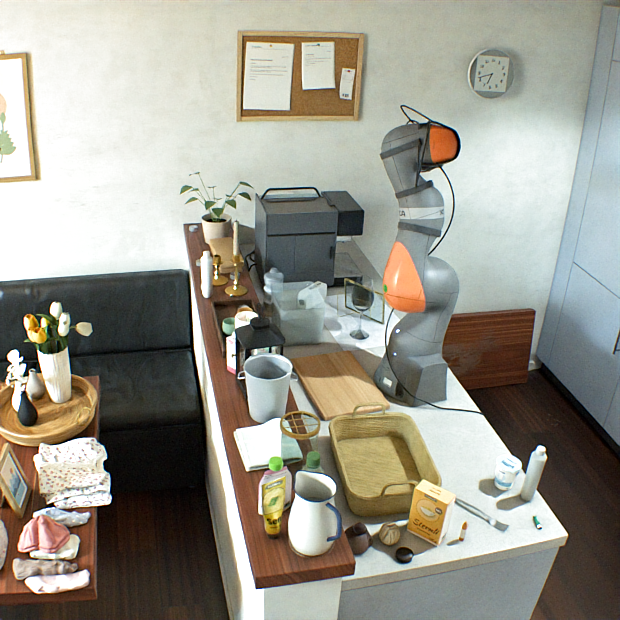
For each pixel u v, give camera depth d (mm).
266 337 1857
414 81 3026
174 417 2749
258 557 1407
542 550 1645
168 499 2940
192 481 2959
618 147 3072
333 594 1478
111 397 2799
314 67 2879
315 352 2380
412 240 1980
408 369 2117
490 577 1641
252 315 2141
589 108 3258
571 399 3748
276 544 1443
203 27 2695
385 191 3261
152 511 2865
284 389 1783
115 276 3025
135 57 2687
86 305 2998
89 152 2830
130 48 2663
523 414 3637
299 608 1476
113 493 2891
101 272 3109
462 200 3383
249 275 2637
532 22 3006
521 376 3882
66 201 2907
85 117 2754
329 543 1410
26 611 2318
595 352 3400
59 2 2496
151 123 2839
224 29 2720
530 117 3247
